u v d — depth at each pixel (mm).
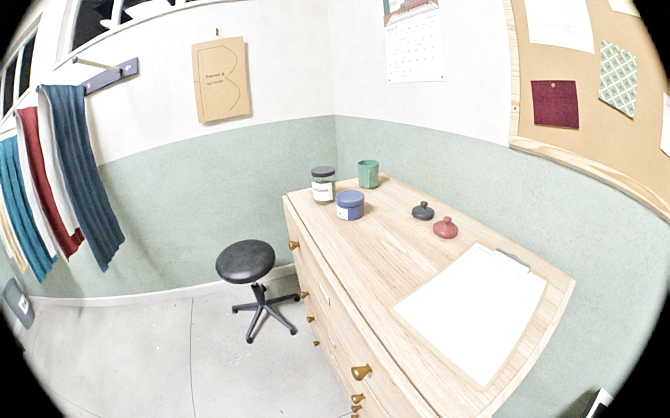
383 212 653
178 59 887
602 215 199
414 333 281
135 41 712
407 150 824
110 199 927
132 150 929
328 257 484
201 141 1107
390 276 412
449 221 502
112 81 711
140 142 941
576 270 258
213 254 1353
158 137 985
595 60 136
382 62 816
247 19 958
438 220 581
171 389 629
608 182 181
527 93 334
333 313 459
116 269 1040
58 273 713
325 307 532
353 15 888
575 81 204
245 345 1040
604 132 170
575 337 204
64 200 522
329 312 500
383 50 786
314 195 731
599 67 133
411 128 772
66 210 530
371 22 789
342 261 468
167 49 833
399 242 512
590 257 223
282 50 1109
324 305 538
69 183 520
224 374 828
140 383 567
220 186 1238
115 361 611
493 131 465
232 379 808
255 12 957
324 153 1440
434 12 494
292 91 1222
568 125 254
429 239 508
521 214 424
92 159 719
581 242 253
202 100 1012
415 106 722
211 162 1170
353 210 610
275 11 998
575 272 260
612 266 154
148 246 1130
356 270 438
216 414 576
